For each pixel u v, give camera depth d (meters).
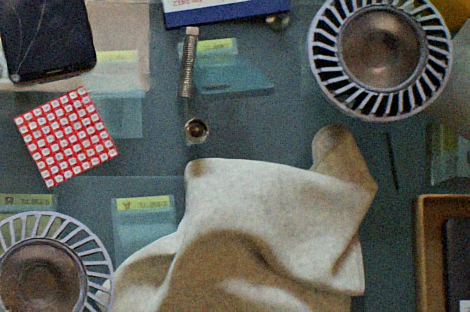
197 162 0.894
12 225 0.836
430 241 0.896
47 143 0.906
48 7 0.913
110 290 0.835
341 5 0.868
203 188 0.872
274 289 0.883
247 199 0.865
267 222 0.869
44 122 0.907
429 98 0.866
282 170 0.884
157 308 0.869
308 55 0.867
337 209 0.886
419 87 0.858
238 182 0.876
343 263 0.892
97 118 0.908
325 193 0.883
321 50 0.871
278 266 0.878
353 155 0.895
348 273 0.889
